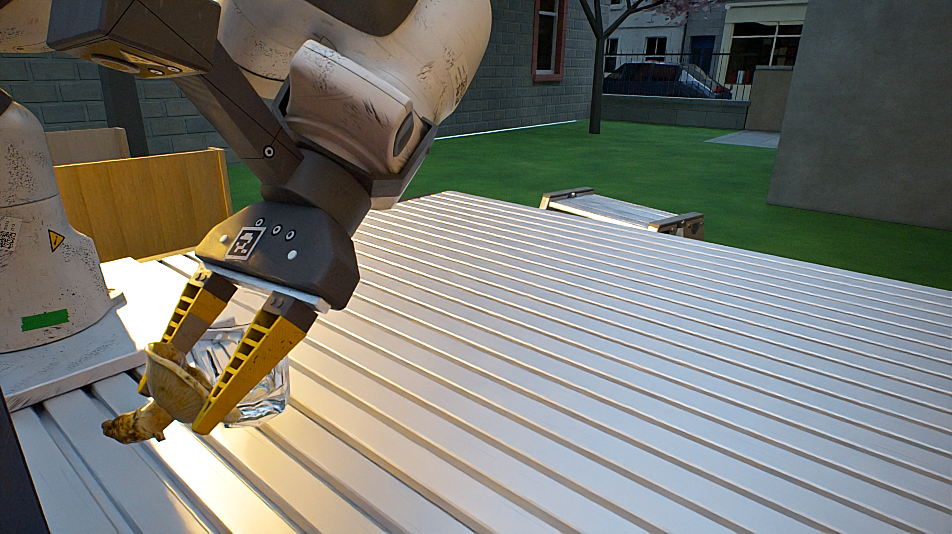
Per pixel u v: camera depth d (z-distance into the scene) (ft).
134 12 0.715
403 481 1.348
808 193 15.228
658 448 1.428
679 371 1.791
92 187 4.878
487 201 4.013
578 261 2.796
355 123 0.953
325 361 1.823
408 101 0.920
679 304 2.329
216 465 1.345
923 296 2.418
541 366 1.810
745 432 1.516
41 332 1.783
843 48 13.889
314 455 1.384
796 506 1.243
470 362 1.829
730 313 2.223
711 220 14.170
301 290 0.944
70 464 1.344
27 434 1.447
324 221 0.978
